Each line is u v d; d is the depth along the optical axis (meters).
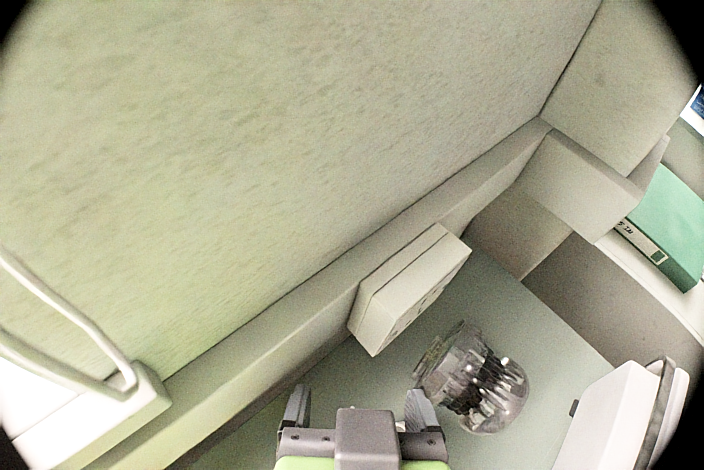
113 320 0.122
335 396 0.333
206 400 0.180
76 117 0.069
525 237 0.475
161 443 0.177
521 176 0.407
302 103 0.116
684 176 0.741
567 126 0.356
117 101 0.074
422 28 0.132
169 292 0.136
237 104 0.098
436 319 0.391
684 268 0.526
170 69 0.078
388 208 0.246
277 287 0.205
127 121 0.079
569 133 0.358
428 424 0.208
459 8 0.139
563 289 0.688
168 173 0.098
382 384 0.344
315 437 0.188
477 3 0.145
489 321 0.396
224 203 0.123
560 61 0.302
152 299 0.131
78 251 0.092
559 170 0.365
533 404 0.343
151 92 0.078
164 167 0.095
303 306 0.217
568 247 0.634
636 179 0.331
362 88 0.133
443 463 0.170
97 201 0.087
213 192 0.116
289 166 0.135
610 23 0.272
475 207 0.346
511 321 0.398
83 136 0.073
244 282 0.173
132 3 0.062
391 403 0.334
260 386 0.237
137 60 0.071
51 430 0.125
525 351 0.377
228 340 0.200
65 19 0.055
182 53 0.077
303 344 0.239
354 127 0.147
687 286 0.530
